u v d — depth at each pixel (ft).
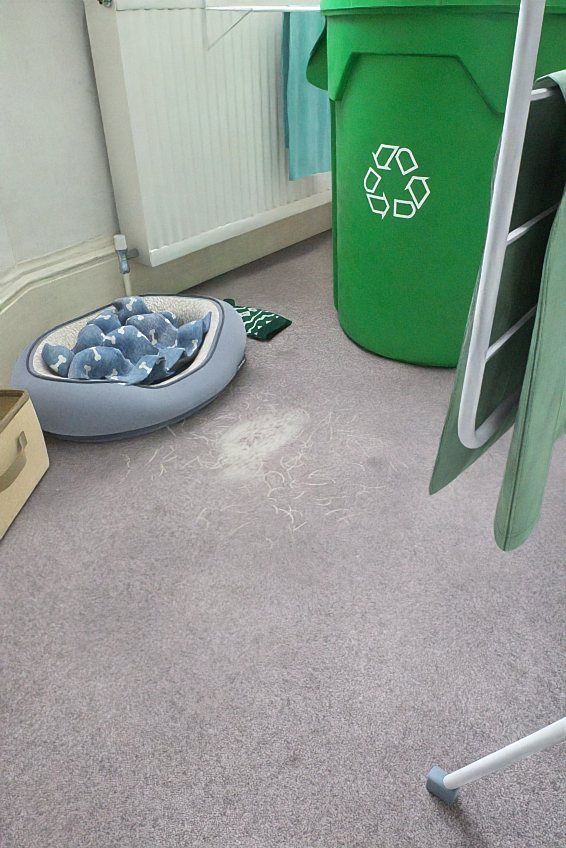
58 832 1.893
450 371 4.328
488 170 3.496
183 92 4.494
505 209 0.970
